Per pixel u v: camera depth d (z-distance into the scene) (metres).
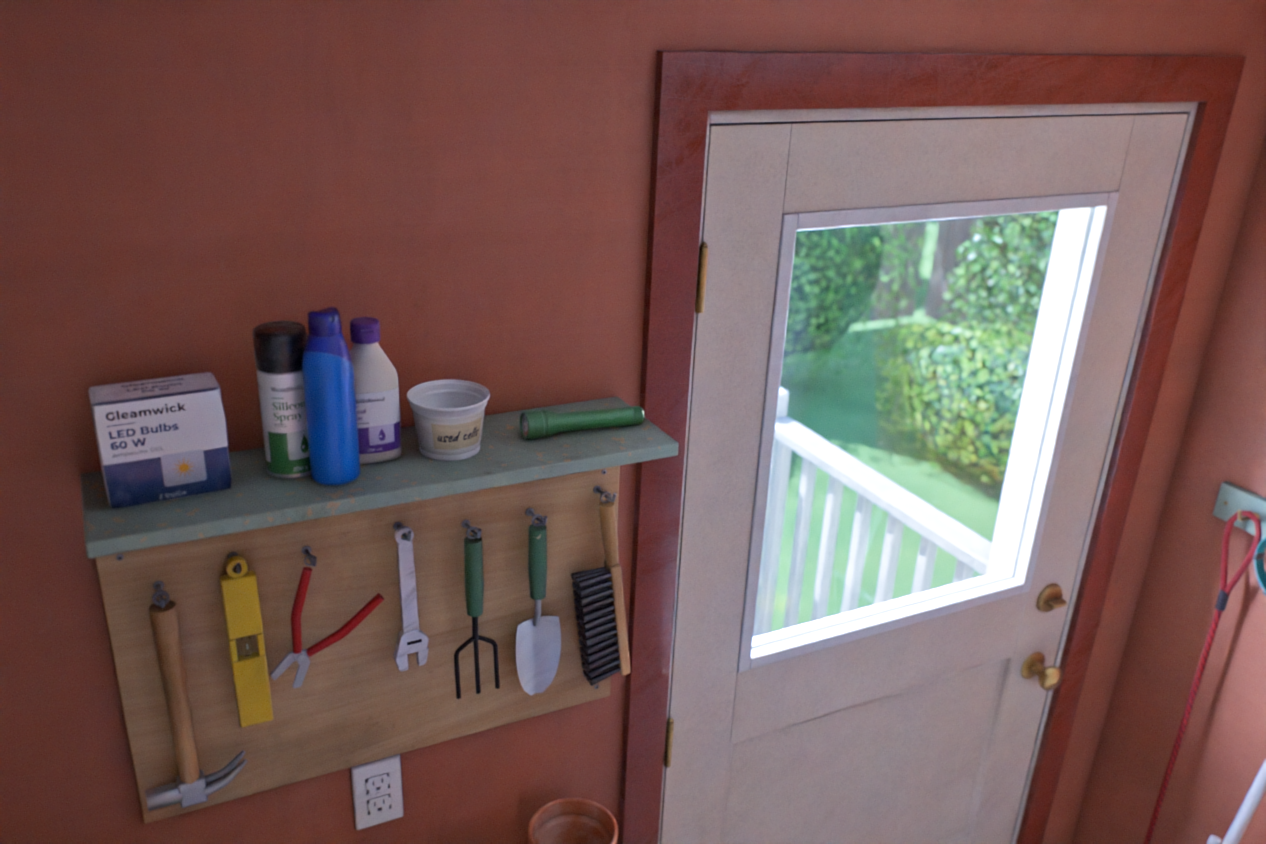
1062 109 1.601
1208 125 1.735
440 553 1.385
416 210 1.218
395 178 1.193
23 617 1.193
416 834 1.572
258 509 1.097
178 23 1.041
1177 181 1.777
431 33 1.151
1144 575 2.184
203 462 1.110
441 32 1.156
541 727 1.603
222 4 1.052
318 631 1.348
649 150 1.321
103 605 1.229
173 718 1.255
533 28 1.199
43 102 1.016
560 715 1.611
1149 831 2.210
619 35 1.247
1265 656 1.972
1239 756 2.050
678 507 1.539
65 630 1.220
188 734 1.269
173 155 1.084
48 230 1.059
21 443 1.123
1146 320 1.872
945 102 1.478
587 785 1.693
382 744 1.460
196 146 1.090
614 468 1.459
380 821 1.526
